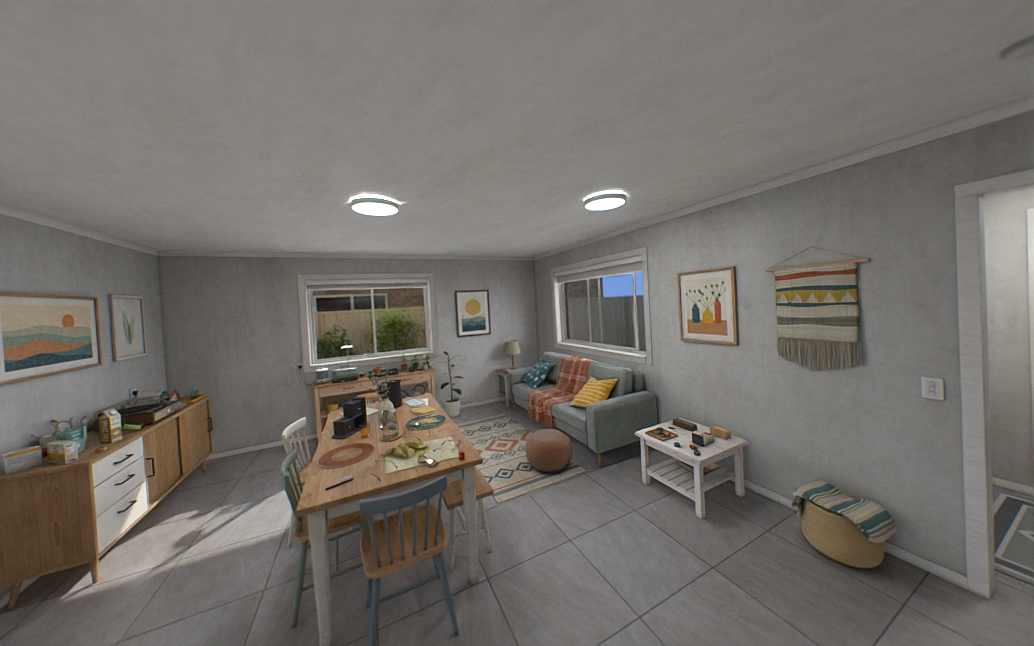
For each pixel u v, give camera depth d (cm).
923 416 175.8
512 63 105.0
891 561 184.4
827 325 208.6
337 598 180.1
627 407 312.3
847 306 199.7
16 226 208.3
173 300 355.9
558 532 222.0
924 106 144.6
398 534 166.1
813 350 215.9
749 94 128.7
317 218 263.7
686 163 193.4
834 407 209.3
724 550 198.7
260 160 160.8
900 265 180.1
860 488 200.3
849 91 130.3
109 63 96.2
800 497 203.7
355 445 208.1
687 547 202.7
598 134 153.5
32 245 217.7
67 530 191.6
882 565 182.1
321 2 80.9
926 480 176.1
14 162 149.8
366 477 168.4
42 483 187.5
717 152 180.5
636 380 341.6
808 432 222.5
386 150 157.7
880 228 186.2
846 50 107.4
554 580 184.0
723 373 273.3
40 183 172.9
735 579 178.3
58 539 190.0
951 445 167.8
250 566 206.7
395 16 85.9
